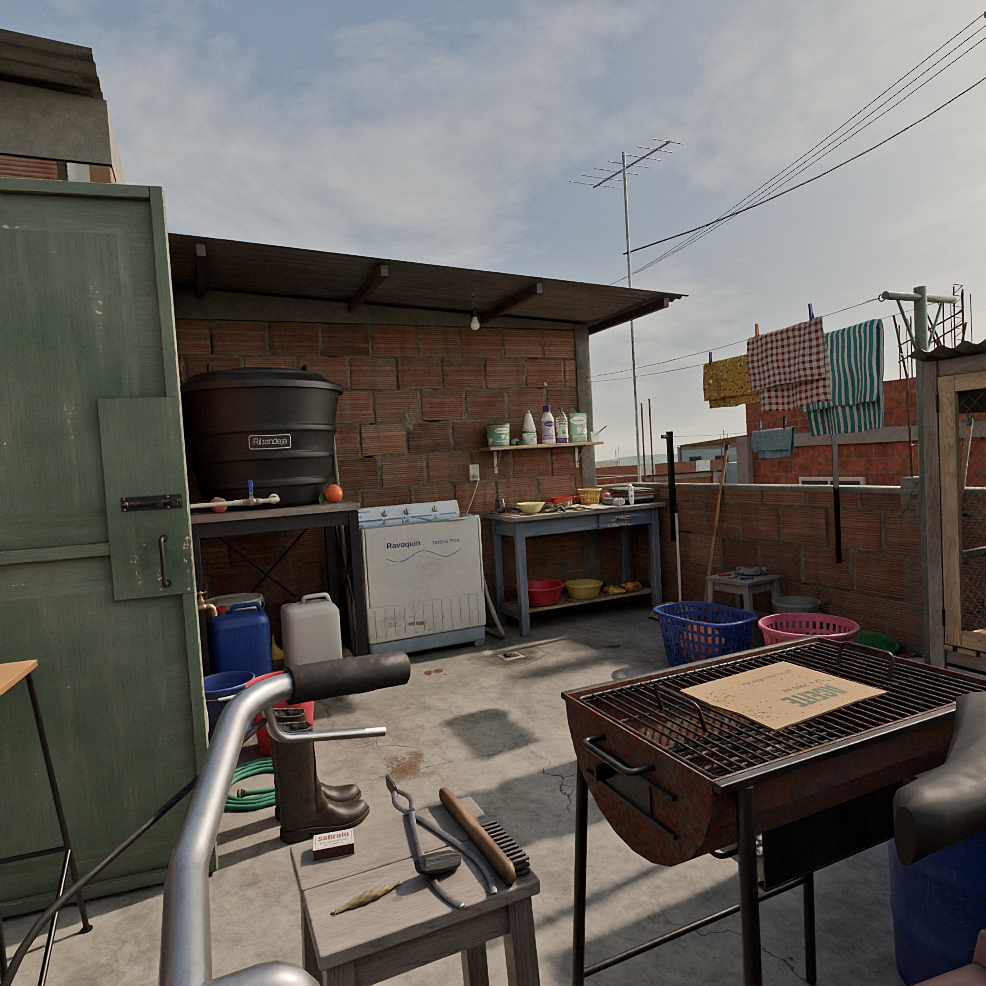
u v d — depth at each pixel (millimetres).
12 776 1842
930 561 2352
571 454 5089
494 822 1011
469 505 4661
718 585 3914
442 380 4665
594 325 5113
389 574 4011
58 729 1872
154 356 1926
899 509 3279
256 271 3728
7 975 333
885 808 1059
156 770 1949
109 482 1880
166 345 1916
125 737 1923
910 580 3254
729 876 1850
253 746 2921
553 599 4585
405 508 4443
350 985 815
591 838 2070
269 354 4190
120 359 1894
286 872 1989
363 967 830
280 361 4216
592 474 5155
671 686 1174
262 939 1709
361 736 576
